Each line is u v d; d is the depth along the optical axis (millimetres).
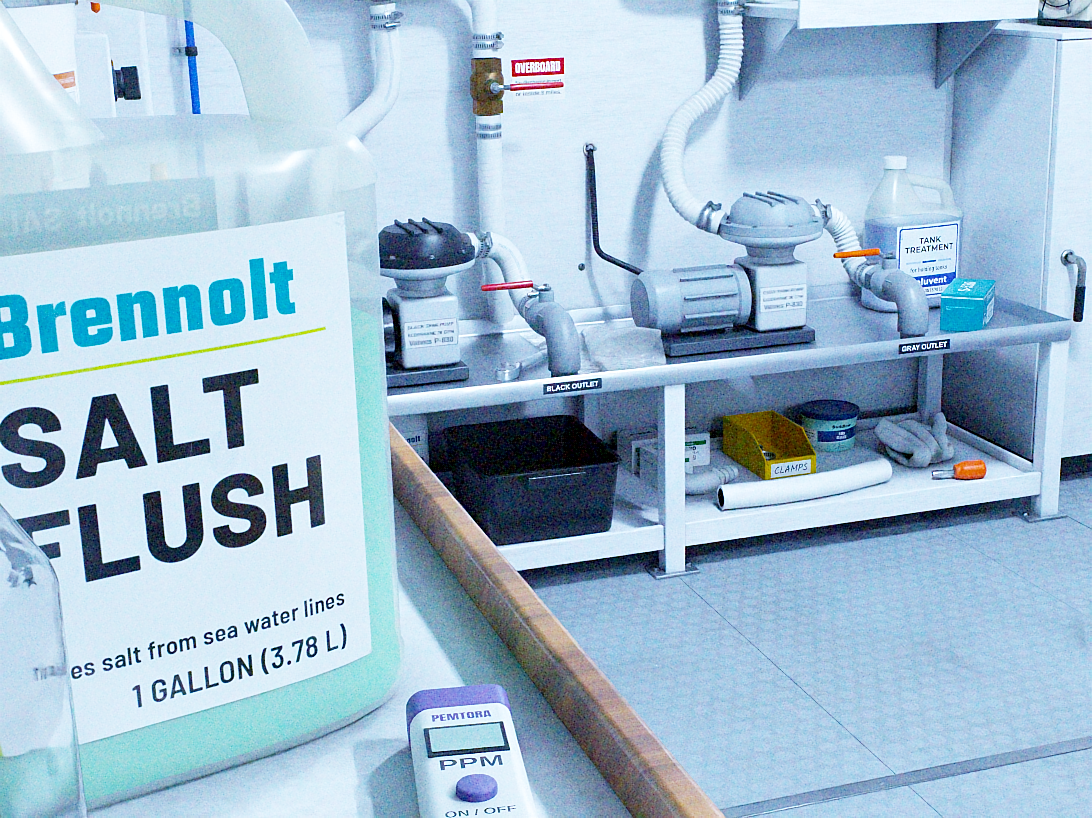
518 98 2937
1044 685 2326
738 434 3115
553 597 2685
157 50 2721
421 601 623
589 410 3090
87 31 1873
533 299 2733
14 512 441
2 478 437
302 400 483
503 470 2997
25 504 442
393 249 2631
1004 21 3228
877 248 2860
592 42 2953
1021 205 3056
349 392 495
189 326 456
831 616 2580
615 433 3195
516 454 2999
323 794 484
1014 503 3064
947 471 2997
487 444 2980
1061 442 2949
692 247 3121
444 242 2636
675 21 2993
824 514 2837
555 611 2629
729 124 3079
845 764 2120
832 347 2741
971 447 3186
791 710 2272
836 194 3188
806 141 3138
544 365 2796
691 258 3127
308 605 499
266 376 474
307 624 500
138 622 468
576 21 2934
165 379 456
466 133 2924
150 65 2724
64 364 439
